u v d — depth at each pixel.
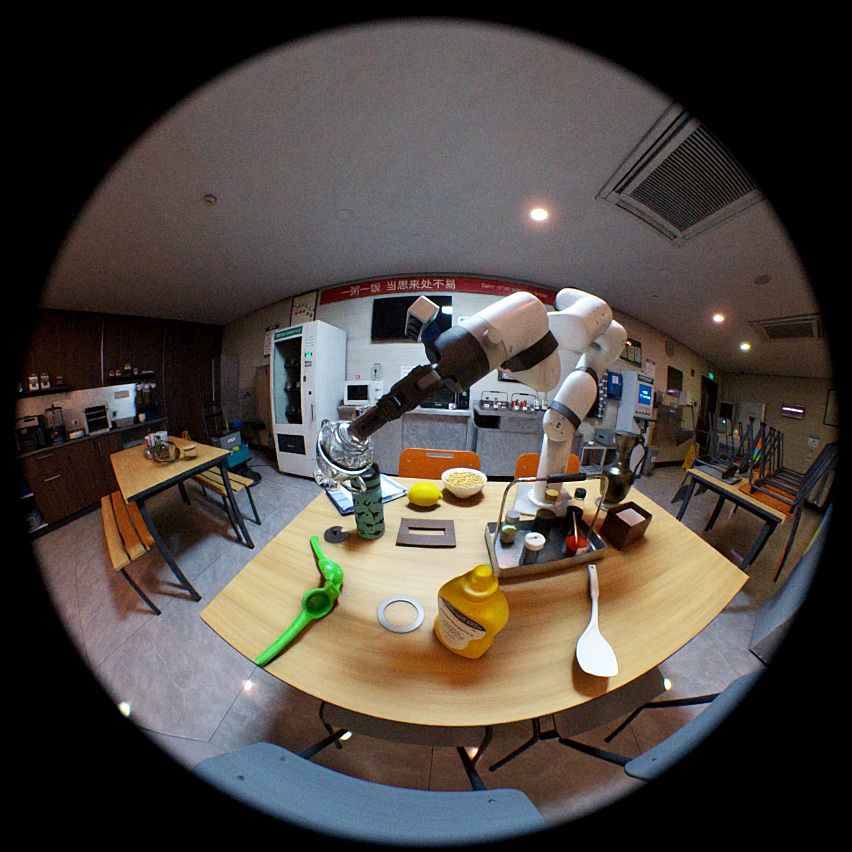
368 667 0.155
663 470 2.186
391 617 0.254
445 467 0.947
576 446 2.101
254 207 0.546
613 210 0.489
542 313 0.225
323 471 0.256
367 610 0.262
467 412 1.994
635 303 1.532
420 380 0.190
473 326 0.222
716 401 1.726
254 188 0.391
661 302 1.164
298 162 0.351
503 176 0.579
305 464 2.140
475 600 0.160
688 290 0.670
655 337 1.886
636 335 1.970
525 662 0.152
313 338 1.818
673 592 0.136
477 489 0.625
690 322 1.082
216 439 1.639
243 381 2.771
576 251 1.153
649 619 0.122
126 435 0.809
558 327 0.316
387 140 0.350
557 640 0.173
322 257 1.570
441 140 0.362
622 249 0.809
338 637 0.196
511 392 2.444
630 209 0.386
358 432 0.216
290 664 0.122
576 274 1.551
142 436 1.102
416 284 2.238
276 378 2.052
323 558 0.331
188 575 0.512
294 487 2.015
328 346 2.062
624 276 1.154
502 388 2.446
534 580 0.318
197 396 2.265
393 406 0.198
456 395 2.071
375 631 0.221
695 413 1.966
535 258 1.518
